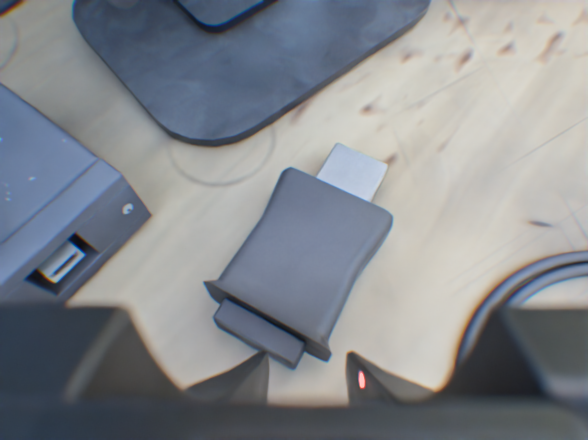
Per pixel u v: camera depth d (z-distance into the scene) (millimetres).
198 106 241
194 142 236
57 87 262
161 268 212
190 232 220
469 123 245
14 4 291
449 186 228
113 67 254
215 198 228
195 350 195
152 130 247
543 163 233
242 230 220
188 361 193
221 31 265
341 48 258
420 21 280
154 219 223
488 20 280
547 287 204
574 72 260
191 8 266
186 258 214
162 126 240
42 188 179
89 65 269
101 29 268
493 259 211
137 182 233
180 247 216
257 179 232
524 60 265
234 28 266
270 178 232
